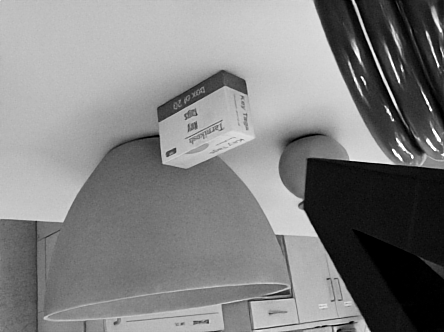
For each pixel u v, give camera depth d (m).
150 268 0.292
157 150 0.354
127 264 0.295
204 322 2.238
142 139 0.370
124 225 0.309
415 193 0.061
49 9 0.224
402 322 0.064
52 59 0.261
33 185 0.440
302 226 0.790
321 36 0.275
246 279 0.307
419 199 0.060
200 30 0.255
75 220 0.333
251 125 0.297
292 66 0.303
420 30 0.128
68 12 0.228
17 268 2.451
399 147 0.151
